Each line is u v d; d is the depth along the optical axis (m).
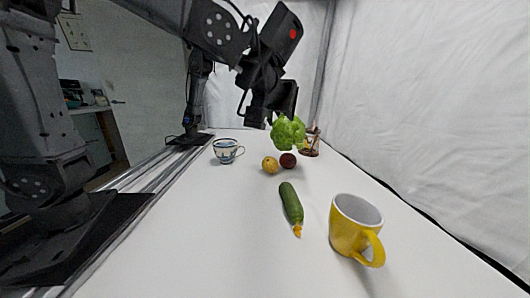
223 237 0.313
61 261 0.209
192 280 0.240
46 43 0.191
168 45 1.789
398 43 0.511
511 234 0.279
